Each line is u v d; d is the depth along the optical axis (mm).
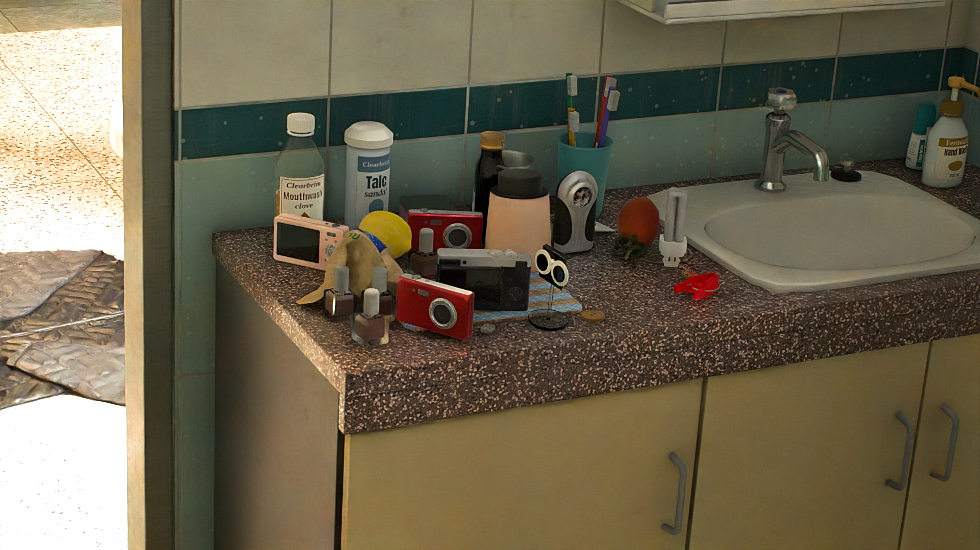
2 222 4741
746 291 2448
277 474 2418
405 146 2611
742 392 2429
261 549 2511
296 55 2494
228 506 2619
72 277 4405
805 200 2758
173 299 2547
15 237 4654
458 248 2494
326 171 2573
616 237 2530
